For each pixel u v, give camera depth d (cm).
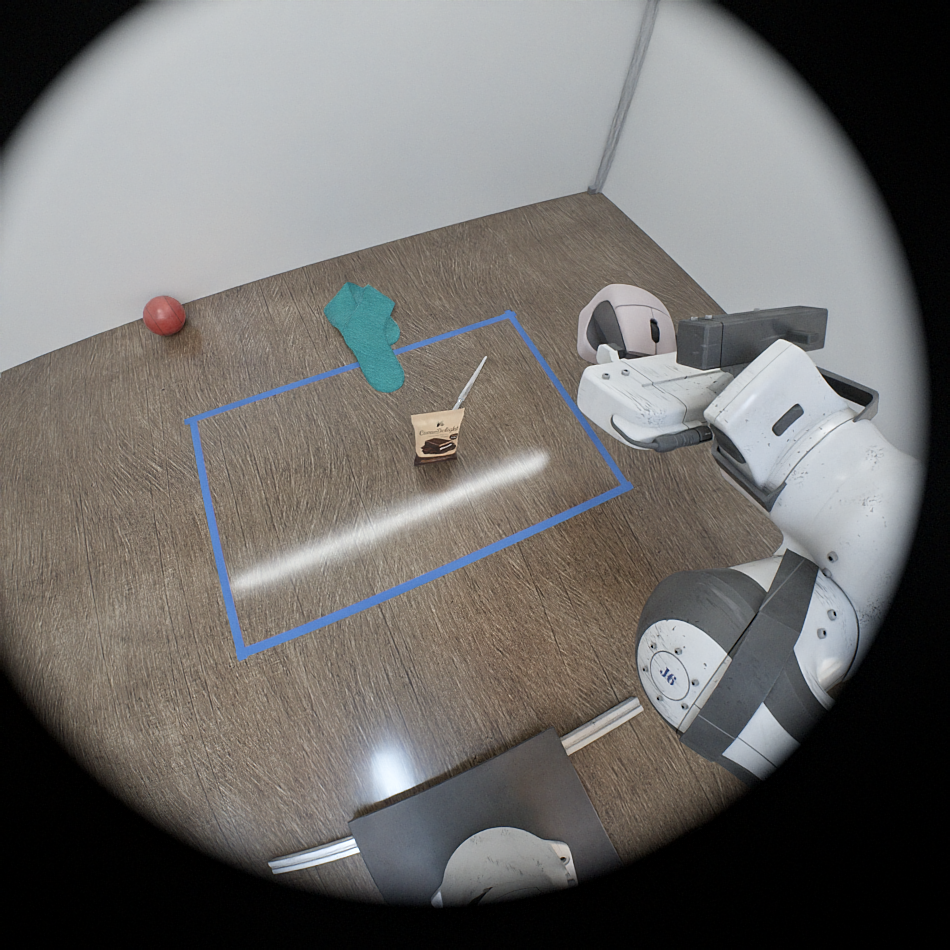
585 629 62.4
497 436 78.9
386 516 71.3
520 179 106.4
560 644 61.4
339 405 82.2
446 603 64.5
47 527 69.3
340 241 100.5
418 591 65.4
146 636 61.1
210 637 61.5
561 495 73.2
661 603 23.2
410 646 61.4
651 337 38.6
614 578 66.1
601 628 62.4
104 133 62.1
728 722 17.8
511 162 101.1
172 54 57.6
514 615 63.6
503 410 81.7
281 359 87.8
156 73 58.8
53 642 59.6
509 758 51.9
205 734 54.7
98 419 80.6
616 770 52.6
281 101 70.8
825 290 71.7
